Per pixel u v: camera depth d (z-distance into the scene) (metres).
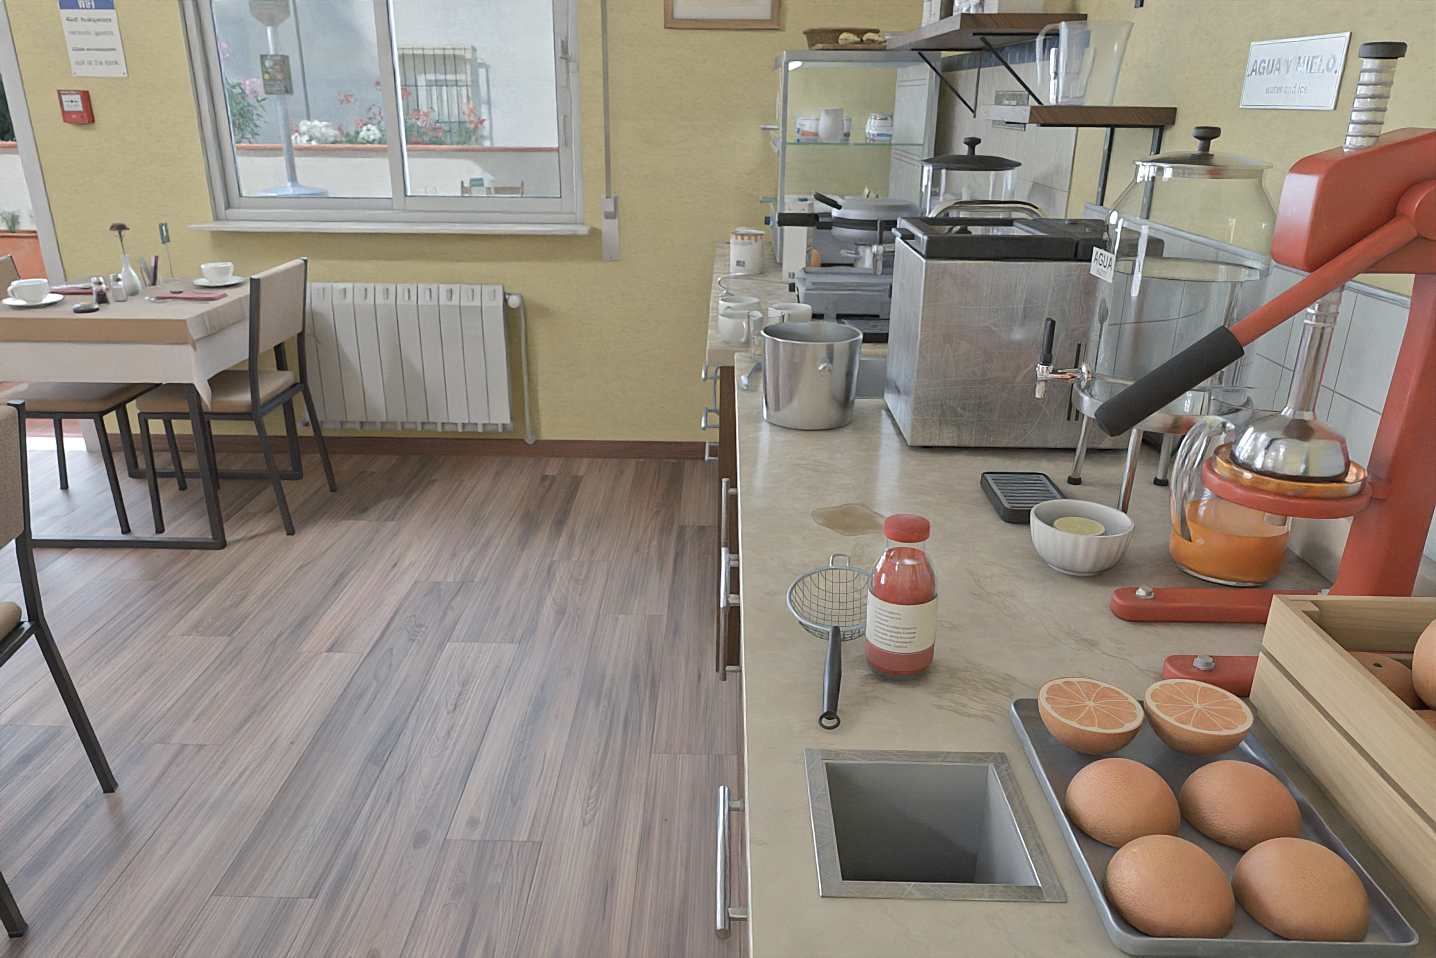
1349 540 0.898
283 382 3.441
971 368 1.388
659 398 3.996
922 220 1.524
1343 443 0.826
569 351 3.936
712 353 2.109
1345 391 1.078
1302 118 1.181
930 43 2.414
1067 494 1.284
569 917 1.801
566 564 3.157
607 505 3.615
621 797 2.111
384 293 3.752
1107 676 0.880
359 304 3.765
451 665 2.594
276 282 3.196
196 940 1.747
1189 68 1.473
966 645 0.928
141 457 4.055
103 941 1.743
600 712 2.401
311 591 2.974
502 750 2.259
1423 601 0.779
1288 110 1.211
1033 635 0.946
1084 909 0.627
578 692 2.481
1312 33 1.163
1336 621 0.787
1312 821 0.693
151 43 3.570
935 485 1.311
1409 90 0.996
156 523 3.344
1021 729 0.782
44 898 1.835
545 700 2.447
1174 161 1.064
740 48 3.531
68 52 3.583
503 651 2.661
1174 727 0.742
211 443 3.660
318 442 3.642
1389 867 0.660
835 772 0.767
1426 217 0.737
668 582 3.046
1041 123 1.522
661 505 3.618
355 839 1.986
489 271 3.831
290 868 1.911
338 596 2.947
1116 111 1.512
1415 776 0.624
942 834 0.786
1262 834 0.666
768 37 3.516
